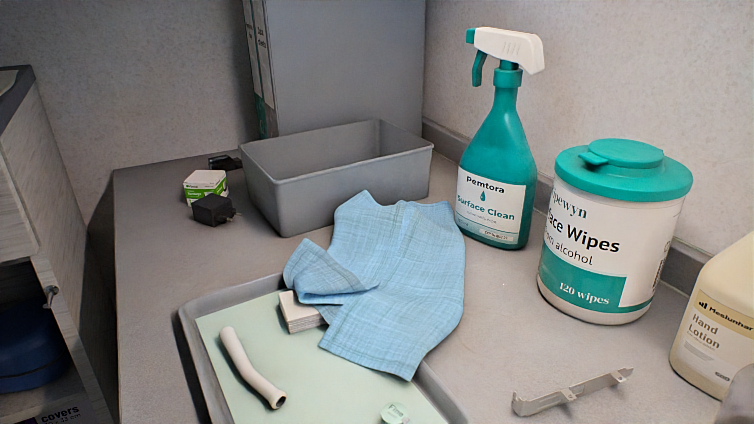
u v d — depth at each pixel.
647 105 0.551
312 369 0.446
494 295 0.546
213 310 0.526
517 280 0.571
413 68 0.881
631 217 0.434
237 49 0.906
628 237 0.444
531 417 0.400
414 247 0.621
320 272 0.523
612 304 0.481
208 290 0.562
